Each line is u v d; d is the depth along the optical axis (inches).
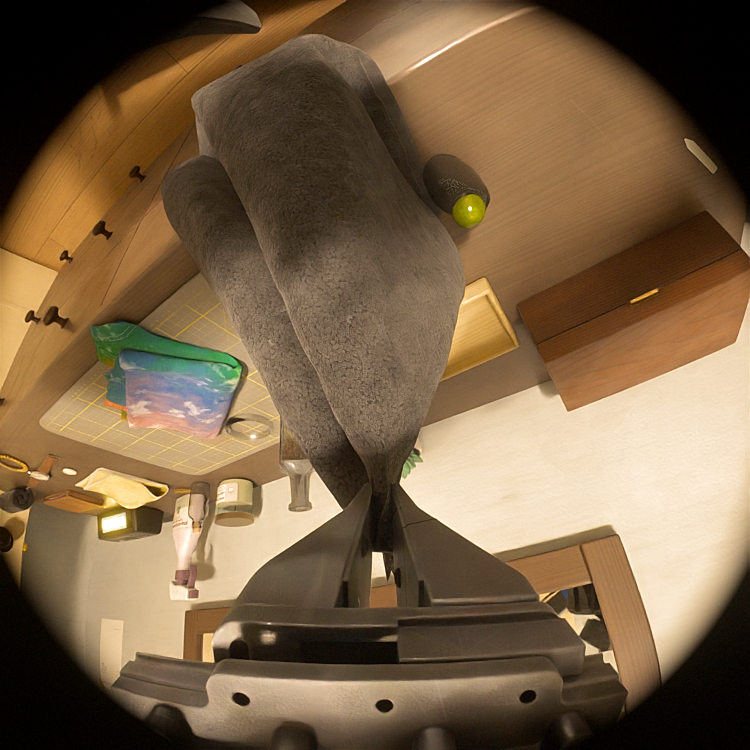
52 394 16.67
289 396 6.08
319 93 6.64
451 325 7.60
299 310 5.85
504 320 15.41
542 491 19.99
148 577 34.67
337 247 5.90
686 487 16.30
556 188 11.23
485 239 12.71
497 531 20.32
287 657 2.18
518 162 10.38
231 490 27.87
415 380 6.19
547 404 21.94
